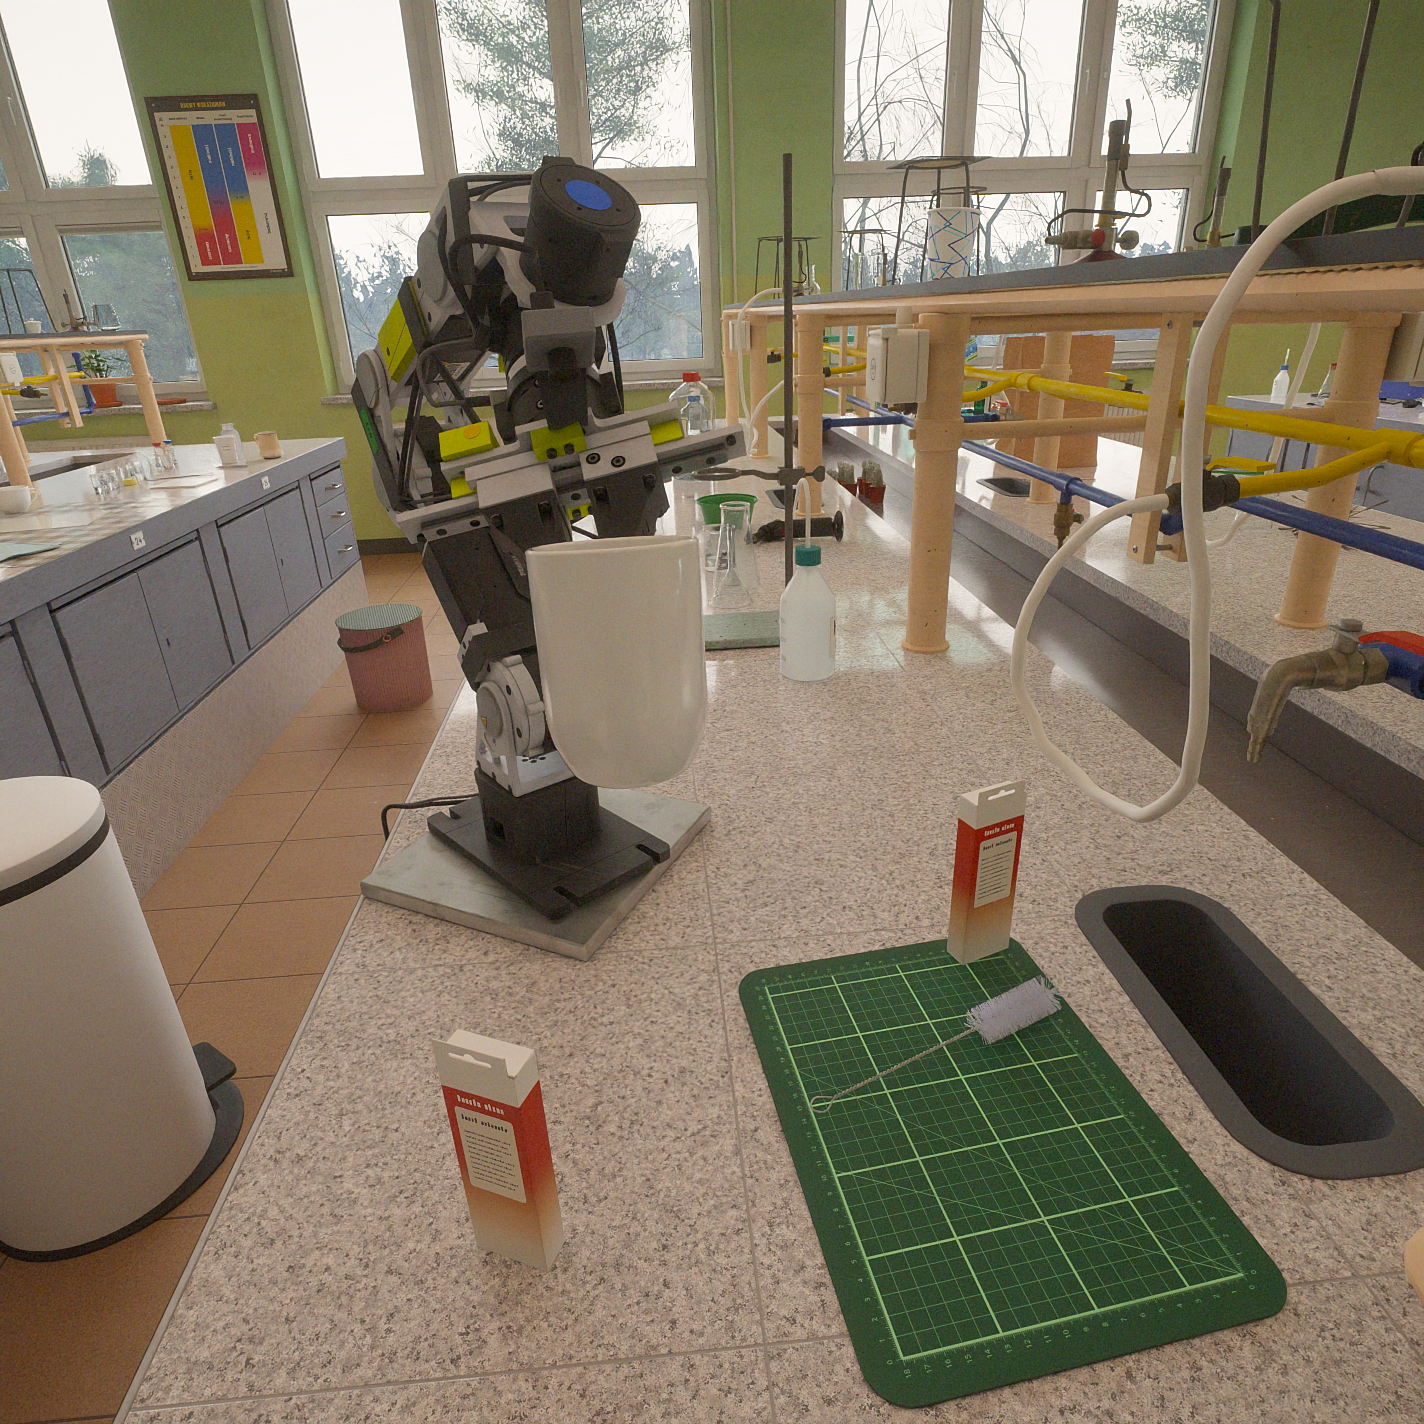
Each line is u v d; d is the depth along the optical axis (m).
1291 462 3.915
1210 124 5.274
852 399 2.810
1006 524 2.025
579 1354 0.425
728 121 4.907
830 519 1.861
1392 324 1.132
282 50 4.775
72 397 3.543
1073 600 1.725
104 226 5.036
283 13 4.711
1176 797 0.658
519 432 0.499
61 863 1.258
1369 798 1.025
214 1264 0.472
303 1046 0.614
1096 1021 0.609
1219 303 0.514
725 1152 0.525
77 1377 1.247
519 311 0.552
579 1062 0.593
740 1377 0.413
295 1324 0.442
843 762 0.970
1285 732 1.158
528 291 0.508
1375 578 1.512
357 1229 0.488
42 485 3.043
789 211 1.132
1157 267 0.633
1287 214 0.501
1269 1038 0.637
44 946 1.251
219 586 2.837
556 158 0.503
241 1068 1.767
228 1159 1.572
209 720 2.719
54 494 2.854
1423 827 0.953
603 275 0.495
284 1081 0.586
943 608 1.249
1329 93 5.082
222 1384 0.417
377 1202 0.503
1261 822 1.014
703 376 5.640
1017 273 0.865
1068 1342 0.419
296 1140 0.543
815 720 1.071
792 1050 0.592
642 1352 0.424
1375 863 0.933
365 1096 0.572
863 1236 0.471
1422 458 0.753
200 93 4.662
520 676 0.702
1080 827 0.833
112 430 5.285
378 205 5.103
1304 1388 0.399
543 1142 0.442
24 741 1.921
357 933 0.727
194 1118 1.536
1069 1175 0.499
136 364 3.552
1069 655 1.510
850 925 0.714
